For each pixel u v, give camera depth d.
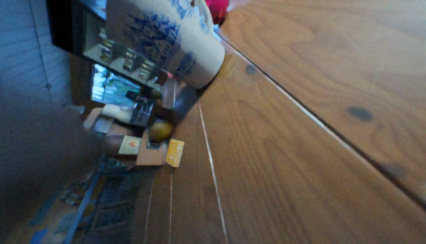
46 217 3.070
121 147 0.287
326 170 0.085
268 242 0.097
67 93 4.330
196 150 0.227
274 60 0.155
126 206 2.159
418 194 0.059
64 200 2.468
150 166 0.319
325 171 0.086
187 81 0.273
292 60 0.135
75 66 3.828
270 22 0.186
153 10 0.155
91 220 3.546
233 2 0.335
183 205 0.201
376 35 0.089
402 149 0.066
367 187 0.070
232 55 0.242
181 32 0.183
